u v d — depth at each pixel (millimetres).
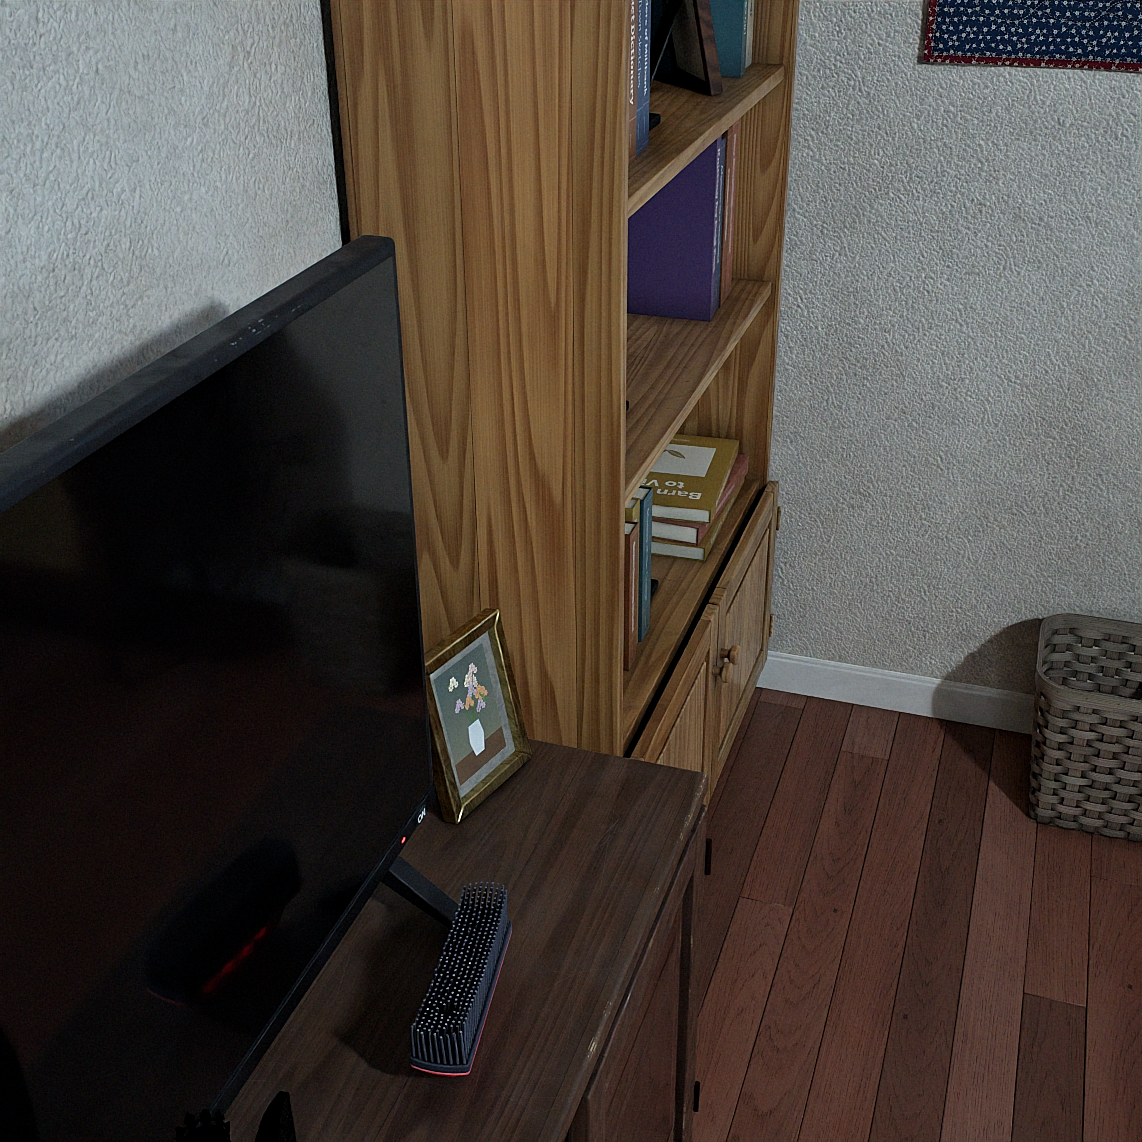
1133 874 2187
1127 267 2103
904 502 2393
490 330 1446
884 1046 1897
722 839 2269
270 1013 1046
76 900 791
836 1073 1858
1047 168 2075
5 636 701
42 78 1006
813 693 2616
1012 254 2148
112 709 797
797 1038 1910
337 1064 1118
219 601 889
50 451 719
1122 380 2182
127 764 819
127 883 838
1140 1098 1818
